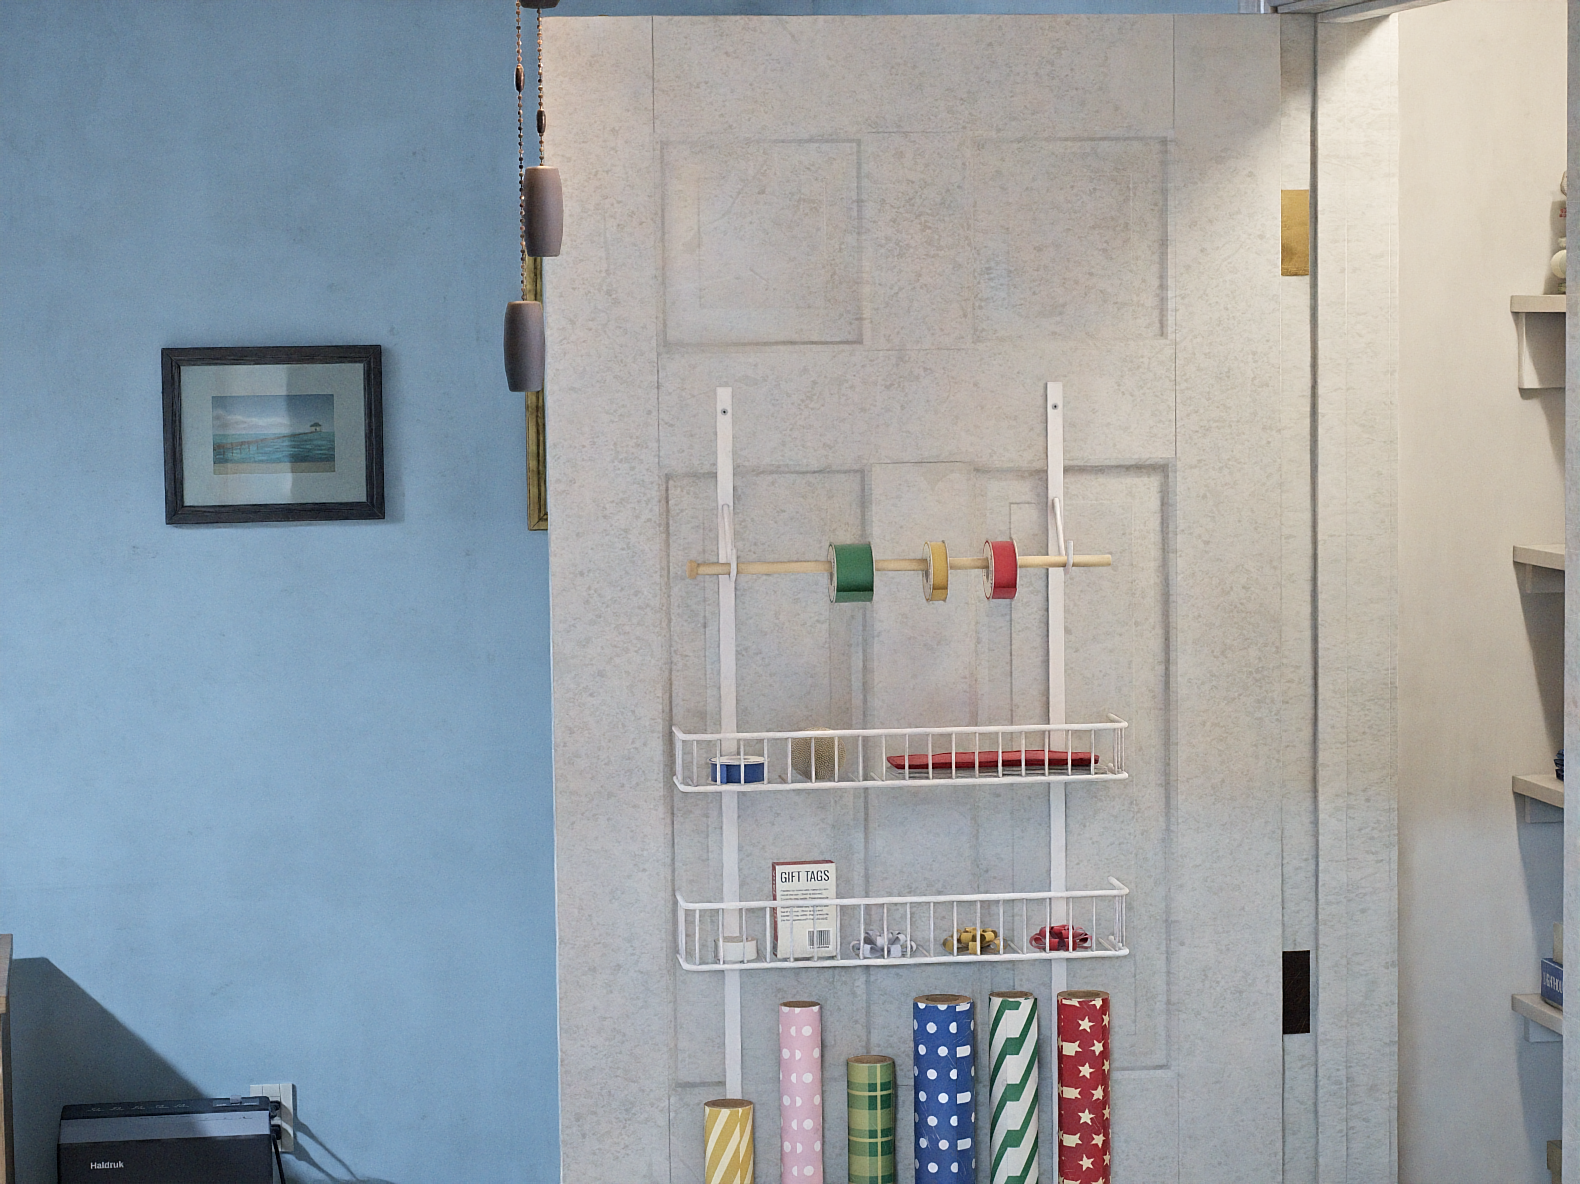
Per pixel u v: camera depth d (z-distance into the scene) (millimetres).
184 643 6184
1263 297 3840
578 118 3742
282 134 6148
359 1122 6302
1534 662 4369
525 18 6208
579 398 3765
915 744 3835
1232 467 3851
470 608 6269
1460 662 4351
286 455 6175
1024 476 3837
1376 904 3959
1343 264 3885
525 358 2242
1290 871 3938
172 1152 5883
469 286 6226
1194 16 3808
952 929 3855
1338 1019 3950
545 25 3731
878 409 3802
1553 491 4356
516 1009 6337
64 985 6191
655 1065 3829
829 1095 3854
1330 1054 3951
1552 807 4368
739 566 3731
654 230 3760
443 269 6215
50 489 6123
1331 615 3913
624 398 3770
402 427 6223
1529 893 4390
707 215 3768
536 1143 6362
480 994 6324
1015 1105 3806
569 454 3768
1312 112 3877
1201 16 3809
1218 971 3892
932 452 3812
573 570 3778
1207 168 3822
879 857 3840
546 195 2246
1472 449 4334
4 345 6091
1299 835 3937
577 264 3754
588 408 3767
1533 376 4320
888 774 3834
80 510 6135
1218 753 3873
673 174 3769
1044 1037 3879
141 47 6095
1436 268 4308
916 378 3804
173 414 6131
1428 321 4311
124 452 6141
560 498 3771
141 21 6091
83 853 6180
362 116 6171
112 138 6097
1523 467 4347
